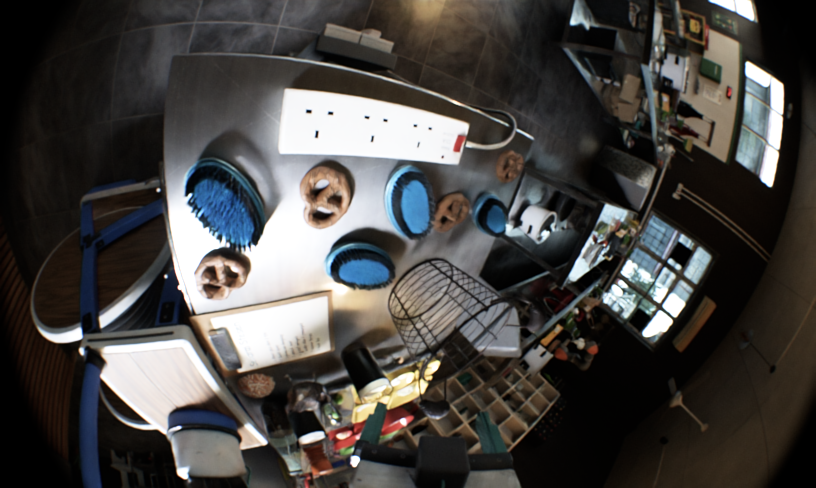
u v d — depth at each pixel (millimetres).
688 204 2601
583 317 4438
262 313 313
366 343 504
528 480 2464
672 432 1687
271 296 314
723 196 1971
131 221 353
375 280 367
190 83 136
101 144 335
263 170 231
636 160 2443
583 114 2063
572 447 2998
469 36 1032
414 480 110
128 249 322
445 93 1165
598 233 1290
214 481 189
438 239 457
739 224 1719
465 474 103
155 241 386
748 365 853
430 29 917
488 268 2407
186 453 188
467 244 520
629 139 2867
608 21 1167
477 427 207
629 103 1694
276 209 263
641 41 2217
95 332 127
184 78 129
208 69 141
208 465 207
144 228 402
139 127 447
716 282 2136
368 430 172
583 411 3765
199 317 250
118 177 452
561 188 1391
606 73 1370
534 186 1745
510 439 3166
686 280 2656
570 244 3876
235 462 254
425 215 365
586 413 3716
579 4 1001
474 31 1026
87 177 323
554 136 1934
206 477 189
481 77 1220
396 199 322
